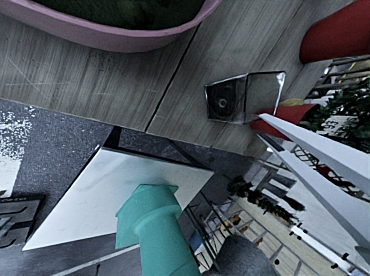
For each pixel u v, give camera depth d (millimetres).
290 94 312
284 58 233
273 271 748
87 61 102
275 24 185
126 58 114
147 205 226
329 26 200
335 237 1319
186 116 179
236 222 1934
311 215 1506
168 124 170
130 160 223
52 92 100
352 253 1210
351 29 182
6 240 685
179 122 177
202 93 175
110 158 202
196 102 177
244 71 196
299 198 1646
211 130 221
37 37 85
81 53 98
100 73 110
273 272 743
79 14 52
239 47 171
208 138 227
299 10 197
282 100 305
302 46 238
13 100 92
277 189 1576
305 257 1433
